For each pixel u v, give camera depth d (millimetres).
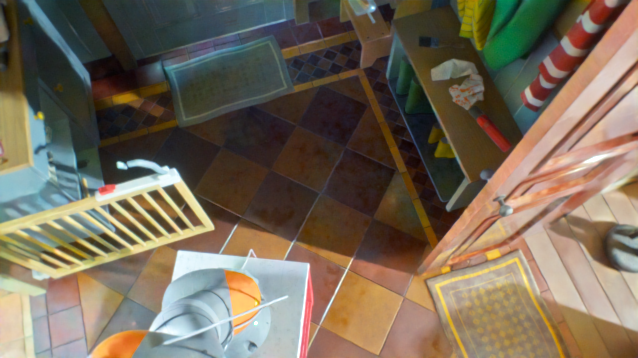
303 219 2477
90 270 2378
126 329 2270
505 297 2316
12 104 1741
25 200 1874
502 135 2090
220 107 2724
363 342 2246
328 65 2837
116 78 2809
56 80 2195
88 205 1774
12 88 1768
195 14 2712
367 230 2453
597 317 2284
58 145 2188
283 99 2750
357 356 2222
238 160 2605
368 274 2367
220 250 2415
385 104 2735
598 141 1205
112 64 2731
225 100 2741
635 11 703
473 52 2316
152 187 1808
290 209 2498
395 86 2775
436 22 2385
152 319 2288
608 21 1426
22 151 1669
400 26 2376
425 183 2555
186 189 1919
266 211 2494
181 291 1152
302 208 2499
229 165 2594
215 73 2811
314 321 2283
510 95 2148
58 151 2176
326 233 2447
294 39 2910
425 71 2274
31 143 1706
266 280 1598
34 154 1729
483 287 2335
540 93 1694
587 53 1564
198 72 2814
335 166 2594
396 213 2487
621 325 2269
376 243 2427
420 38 2327
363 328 2270
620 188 2535
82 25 2429
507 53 1738
